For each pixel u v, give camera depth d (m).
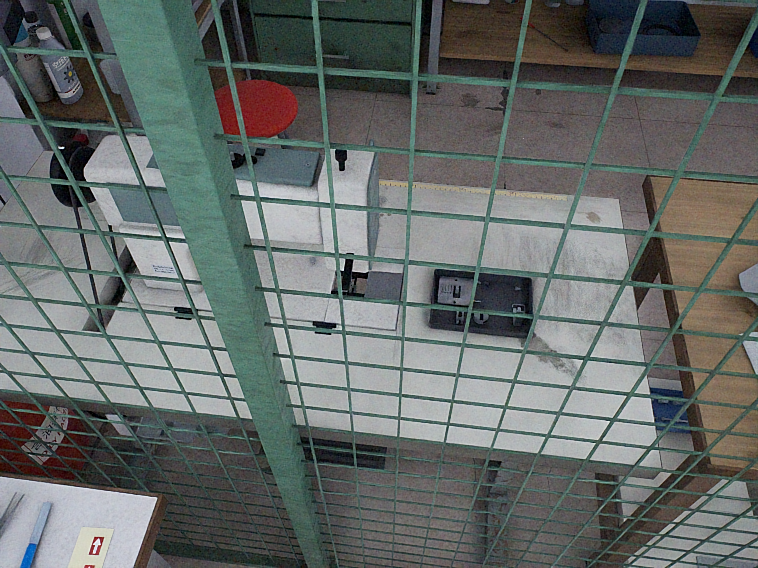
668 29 2.611
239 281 0.544
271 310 1.046
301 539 1.171
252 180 0.468
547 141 2.484
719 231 1.114
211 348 0.681
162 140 0.426
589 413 0.927
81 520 0.805
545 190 2.307
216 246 0.509
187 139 0.422
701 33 2.606
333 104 2.649
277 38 2.528
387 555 1.511
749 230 1.115
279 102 1.914
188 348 1.004
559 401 0.939
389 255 1.121
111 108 0.431
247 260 0.552
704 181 1.196
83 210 1.203
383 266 1.105
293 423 0.831
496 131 2.526
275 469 0.897
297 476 0.908
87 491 0.829
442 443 0.802
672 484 0.797
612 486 1.612
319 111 2.619
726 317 0.997
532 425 0.915
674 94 0.370
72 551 0.781
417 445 0.918
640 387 0.953
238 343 0.628
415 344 1.005
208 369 0.979
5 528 0.800
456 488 1.612
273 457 0.861
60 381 0.968
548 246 1.135
